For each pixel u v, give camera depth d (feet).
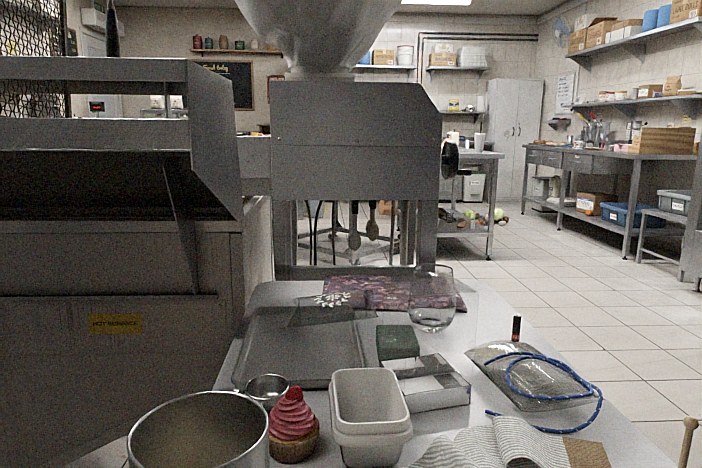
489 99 23.810
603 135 17.279
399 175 3.994
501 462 1.788
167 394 3.841
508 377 2.192
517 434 1.852
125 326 3.693
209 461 1.397
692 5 12.762
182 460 1.361
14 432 3.829
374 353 2.668
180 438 1.345
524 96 23.104
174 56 23.221
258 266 4.543
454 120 24.630
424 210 4.070
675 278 12.020
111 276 3.611
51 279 3.590
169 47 23.122
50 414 3.820
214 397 1.357
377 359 2.600
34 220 3.489
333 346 2.729
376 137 3.914
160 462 1.306
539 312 9.721
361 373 2.061
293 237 5.010
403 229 4.306
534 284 11.461
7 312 3.624
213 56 23.321
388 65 22.926
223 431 1.380
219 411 1.367
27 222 3.484
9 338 3.664
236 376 2.331
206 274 3.649
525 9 22.591
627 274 12.313
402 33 23.589
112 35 3.397
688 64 14.080
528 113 23.288
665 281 11.777
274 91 3.793
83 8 19.485
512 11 23.004
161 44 23.073
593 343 8.341
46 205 3.544
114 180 3.212
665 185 15.042
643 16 16.050
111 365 3.762
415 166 3.986
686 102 13.671
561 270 12.607
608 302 10.315
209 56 23.310
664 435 5.852
